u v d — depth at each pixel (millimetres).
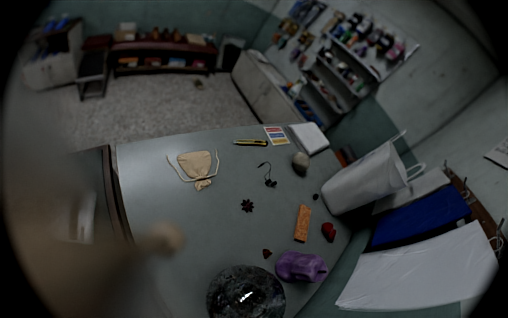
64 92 691
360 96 1217
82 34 617
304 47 1500
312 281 246
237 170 428
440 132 675
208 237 295
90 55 724
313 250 403
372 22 811
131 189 258
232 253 300
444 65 537
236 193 389
